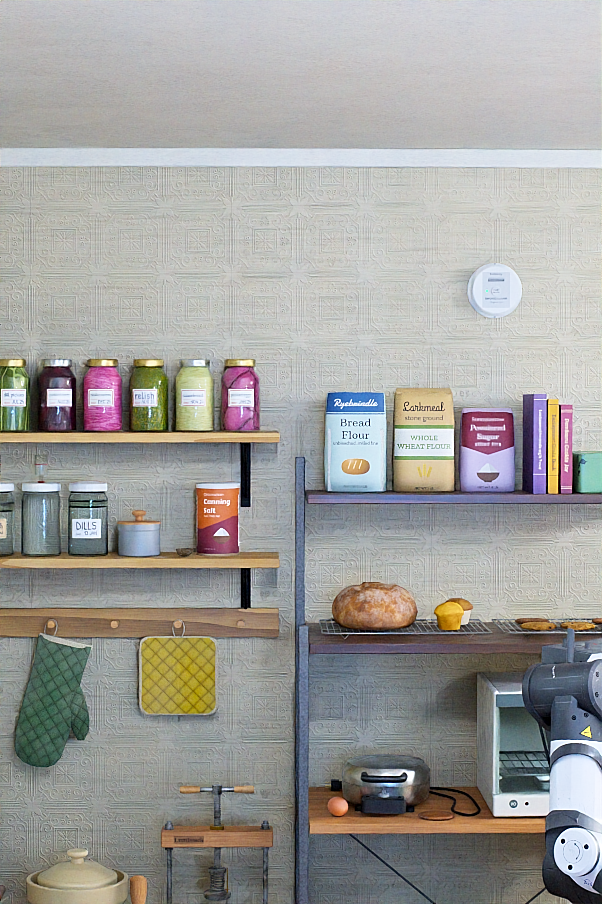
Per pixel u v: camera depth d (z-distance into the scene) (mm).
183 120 4051
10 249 4501
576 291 4528
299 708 4125
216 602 4533
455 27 3040
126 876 4309
